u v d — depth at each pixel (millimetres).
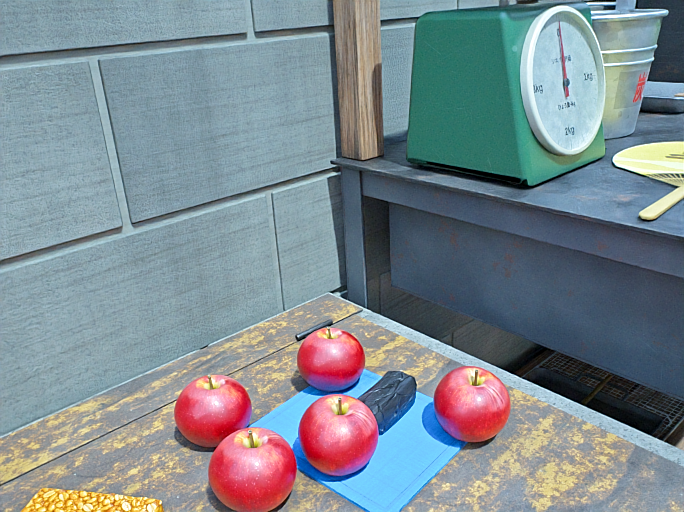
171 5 673
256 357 763
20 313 649
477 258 794
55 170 636
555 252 704
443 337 1208
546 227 654
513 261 752
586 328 703
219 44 728
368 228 978
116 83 654
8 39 577
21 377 668
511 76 654
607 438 588
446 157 751
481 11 661
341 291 981
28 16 583
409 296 1096
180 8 680
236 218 803
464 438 571
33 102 605
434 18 704
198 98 723
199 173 749
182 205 745
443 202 753
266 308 877
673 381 644
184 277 773
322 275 936
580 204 630
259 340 801
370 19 792
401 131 971
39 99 608
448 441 592
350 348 659
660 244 569
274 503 508
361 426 539
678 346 628
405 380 636
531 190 684
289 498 541
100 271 697
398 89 942
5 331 644
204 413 580
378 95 836
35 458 611
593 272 675
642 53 837
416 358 738
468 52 682
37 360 674
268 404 670
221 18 716
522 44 654
